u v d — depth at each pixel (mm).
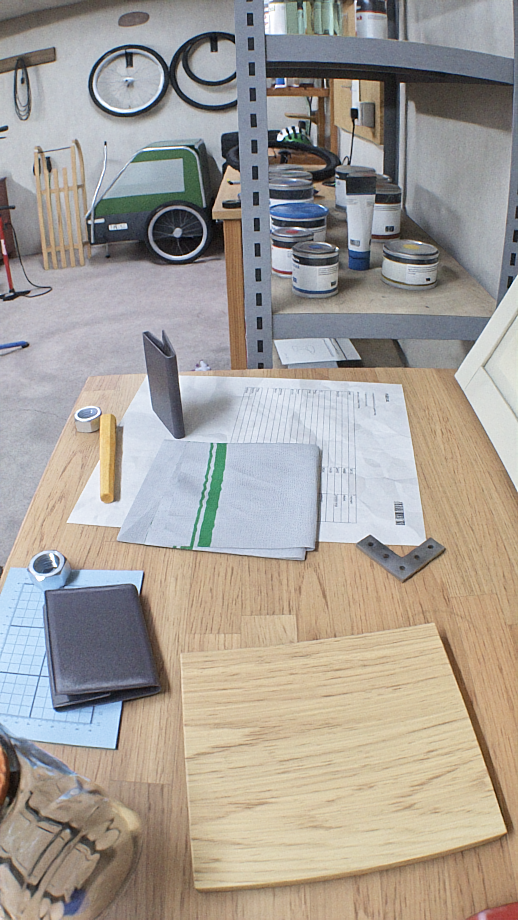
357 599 489
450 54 597
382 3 869
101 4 3378
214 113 4044
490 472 623
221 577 515
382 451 659
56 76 3755
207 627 470
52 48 3564
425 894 277
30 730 382
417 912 267
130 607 466
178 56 3680
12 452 2228
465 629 455
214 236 4701
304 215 1006
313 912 274
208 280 3758
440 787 326
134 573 516
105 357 2874
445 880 283
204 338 3001
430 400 749
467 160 989
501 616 462
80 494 613
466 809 310
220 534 553
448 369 819
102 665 412
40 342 3087
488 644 440
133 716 401
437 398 753
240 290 1901
